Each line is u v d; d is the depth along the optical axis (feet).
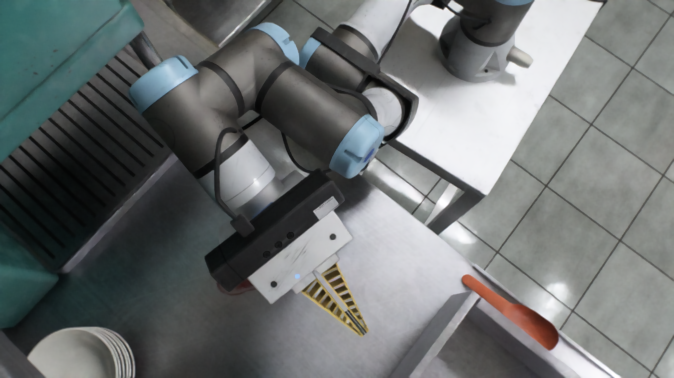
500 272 5.201
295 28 5.974
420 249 2.364
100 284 2.307
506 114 2.643
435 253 2.360
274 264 1.479
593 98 5.756
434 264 2.346
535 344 1.898
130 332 2.250
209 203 2.417
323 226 1.500
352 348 2.240
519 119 2.636
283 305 2.288
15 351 0.865
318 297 1.647
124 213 2.371
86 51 1.508
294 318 2.273
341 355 2.231
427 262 2.348
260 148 2.496
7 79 1.340
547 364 1.886
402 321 2.273
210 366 2.213
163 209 2.407
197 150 1.369
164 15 2.904
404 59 2.727
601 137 5.625
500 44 2.449
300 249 1.493
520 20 2.280
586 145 5.596
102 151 2.387
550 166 5.524
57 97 1.533
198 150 1.369
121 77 2.493
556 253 5.260
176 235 2.373
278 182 1.503
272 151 2.492
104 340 1.925
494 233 5.313
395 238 2.378
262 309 2.283
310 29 5.972
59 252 2.253
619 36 5.985
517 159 5.544
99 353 2.032
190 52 2.641
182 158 1.403
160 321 2.264
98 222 2.292
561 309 5.102
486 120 2.632
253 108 1.535
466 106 2.654
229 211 1.235
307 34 5.953
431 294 2.308
